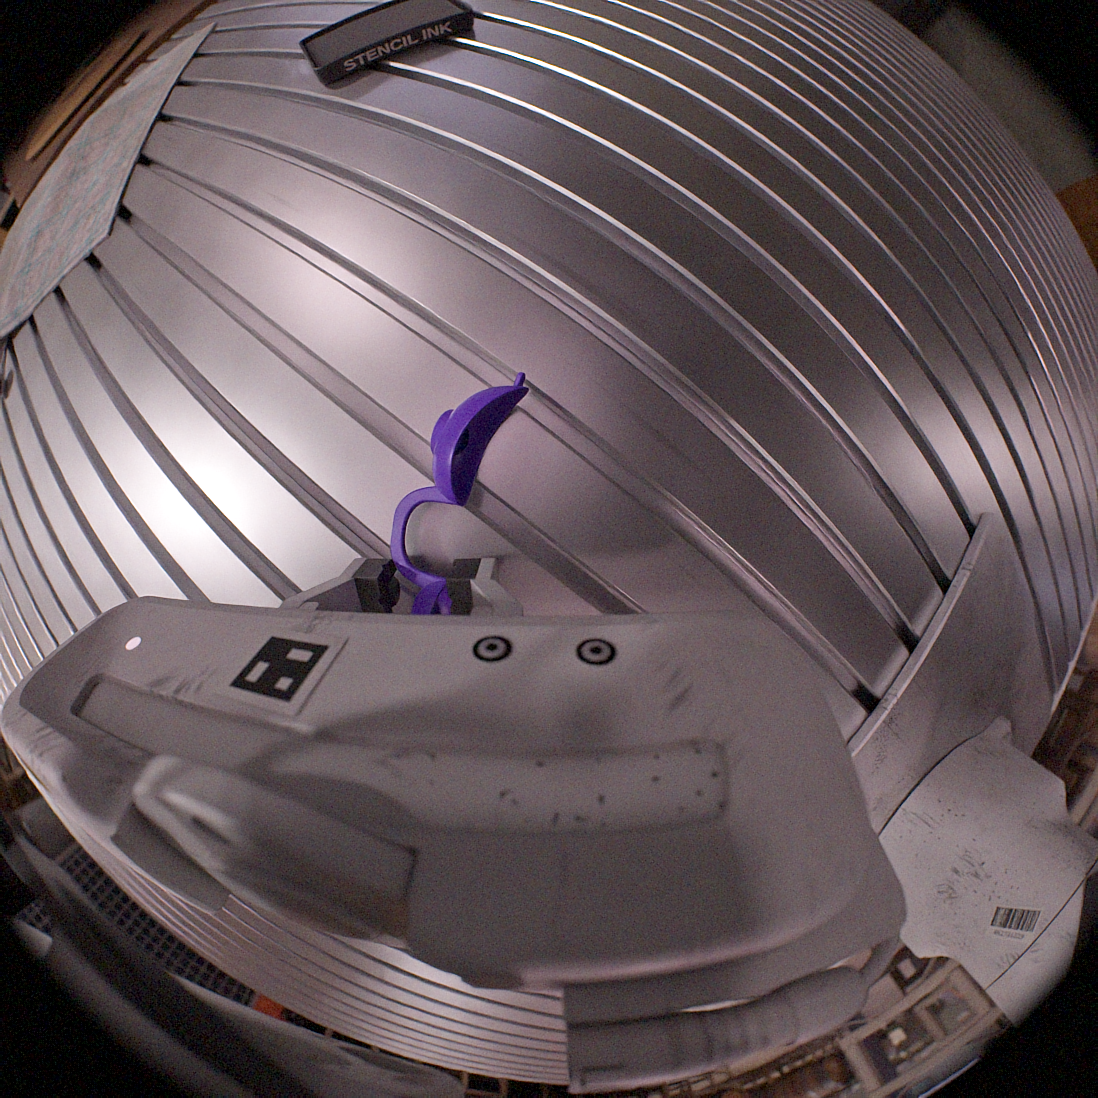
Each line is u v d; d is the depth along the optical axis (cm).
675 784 5.4
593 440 15.3
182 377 13.6
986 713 16.5
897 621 17.0
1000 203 13.5
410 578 13.6
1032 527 16.3
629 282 14.0
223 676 6.6
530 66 12.6
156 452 14.0
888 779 16.2
